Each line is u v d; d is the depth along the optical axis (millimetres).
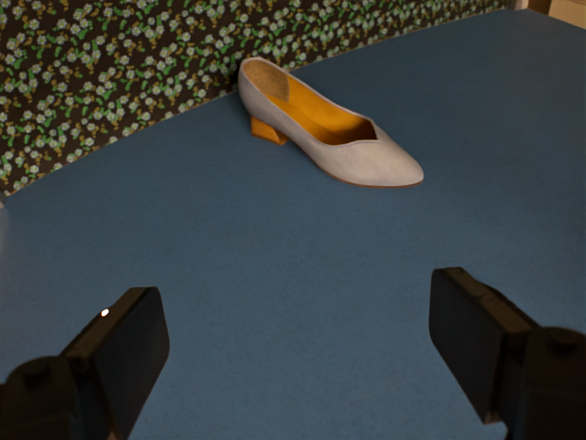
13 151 458
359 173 393
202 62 540
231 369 281
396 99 525
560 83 527
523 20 741
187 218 403
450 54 620
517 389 57
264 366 280
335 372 270
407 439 230
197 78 551
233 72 577
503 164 405
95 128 511
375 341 283
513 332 61
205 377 278
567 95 500
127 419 70
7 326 326
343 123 450
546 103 488
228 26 525
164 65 512
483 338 68
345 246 352
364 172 391
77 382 60
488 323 66
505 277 306
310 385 266
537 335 57
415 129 469
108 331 71
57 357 60
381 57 631
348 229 366
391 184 390
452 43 655
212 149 488
